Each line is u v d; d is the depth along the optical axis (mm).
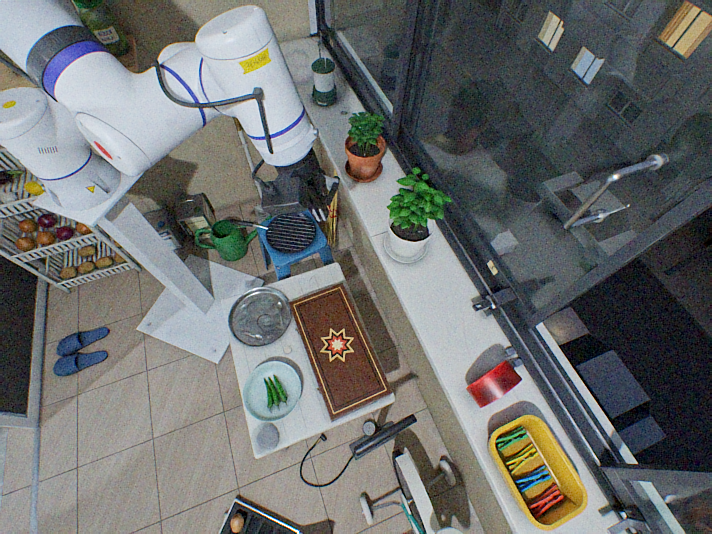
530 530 649
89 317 1837
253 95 437
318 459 1513
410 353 1606
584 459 701
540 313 762
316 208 684
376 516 1411
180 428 1573
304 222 1621
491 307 868
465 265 928
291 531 1339
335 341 1233
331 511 1419
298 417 1166
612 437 728
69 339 1719
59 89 425
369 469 1495
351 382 1163
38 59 408
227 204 2192
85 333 1773
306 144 535
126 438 1549
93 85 424
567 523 654
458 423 1272
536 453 692
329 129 1209
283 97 466
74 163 905
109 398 1633
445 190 988
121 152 439
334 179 621
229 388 1661
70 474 1477
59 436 1550
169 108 466
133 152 448
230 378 1684
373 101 1188
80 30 427
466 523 1400
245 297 1382
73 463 1498
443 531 965
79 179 936
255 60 417
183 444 1539
